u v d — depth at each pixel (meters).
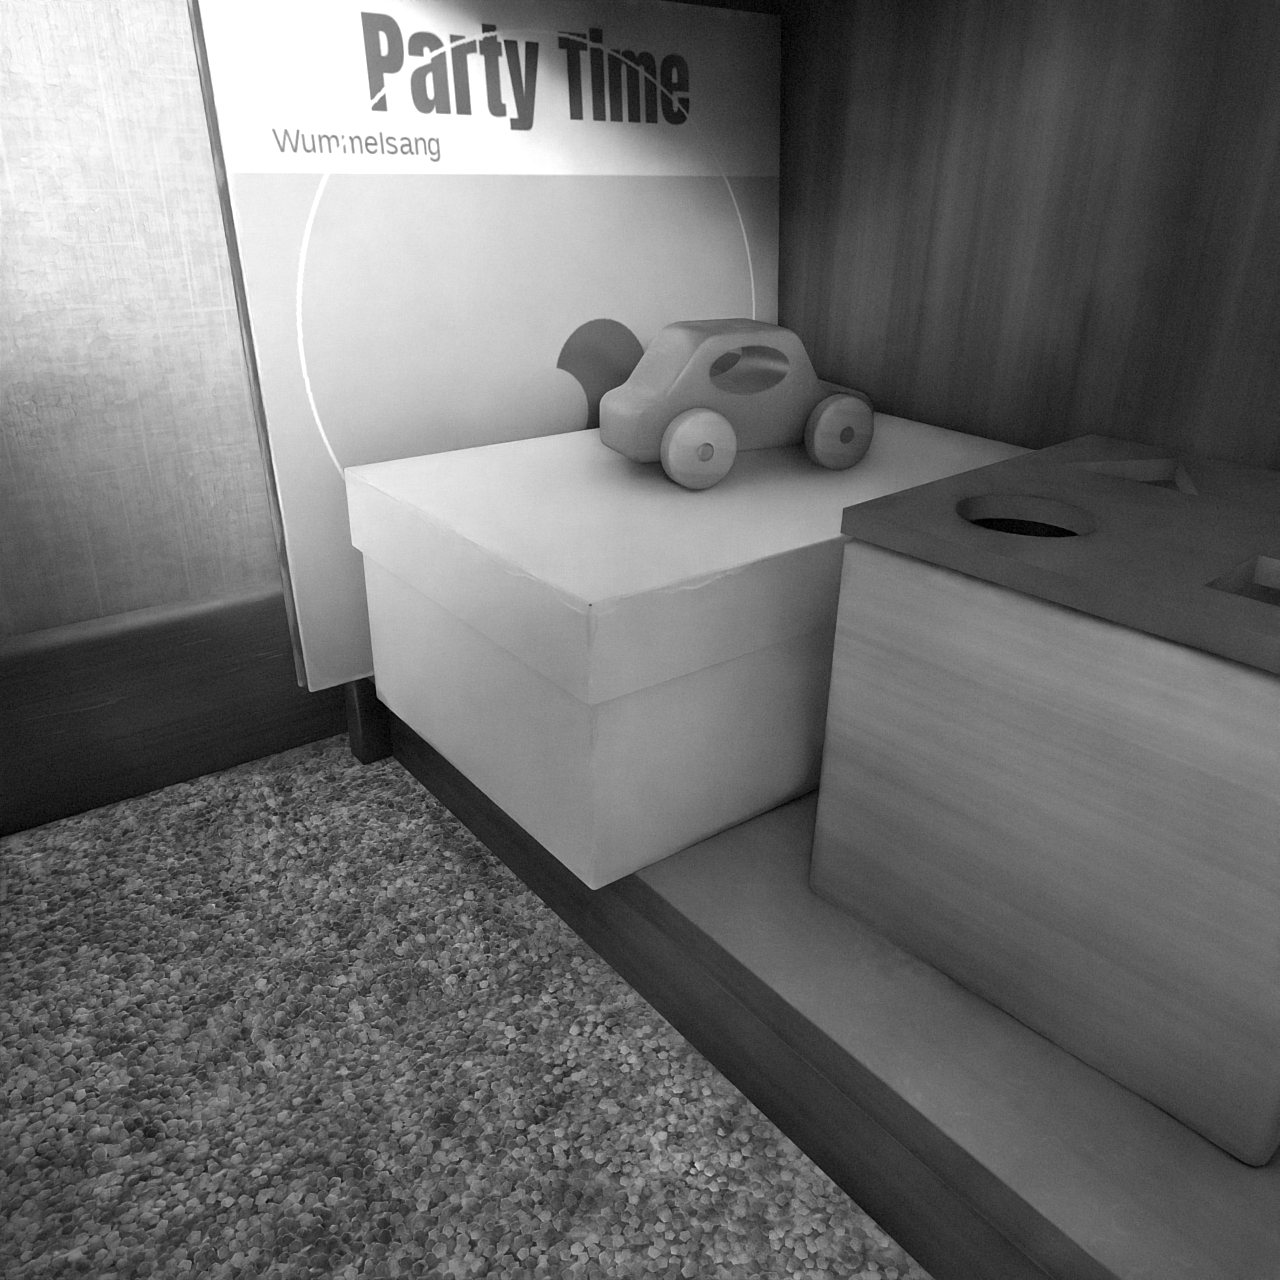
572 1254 0.339
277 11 0.424
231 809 0.561
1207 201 0.432
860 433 0.464
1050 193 0.484
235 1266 0.333
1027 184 0.492
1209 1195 0.269
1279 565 0.285
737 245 0.598
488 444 0.534
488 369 0.523
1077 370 0.495
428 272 0.491
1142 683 0.263
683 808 0.390
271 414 0.465
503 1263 0.335
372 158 0.462
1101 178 0.464
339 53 0.443
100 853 0.527
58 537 0.514
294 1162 0.367
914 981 0.338
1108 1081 0.302
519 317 0.526
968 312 0.534
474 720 0.421
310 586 0.496
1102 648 0.269
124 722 0.551
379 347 0.486
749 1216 0.352
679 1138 0.379
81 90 0.459
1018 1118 0.290
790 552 0.373
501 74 0.488
